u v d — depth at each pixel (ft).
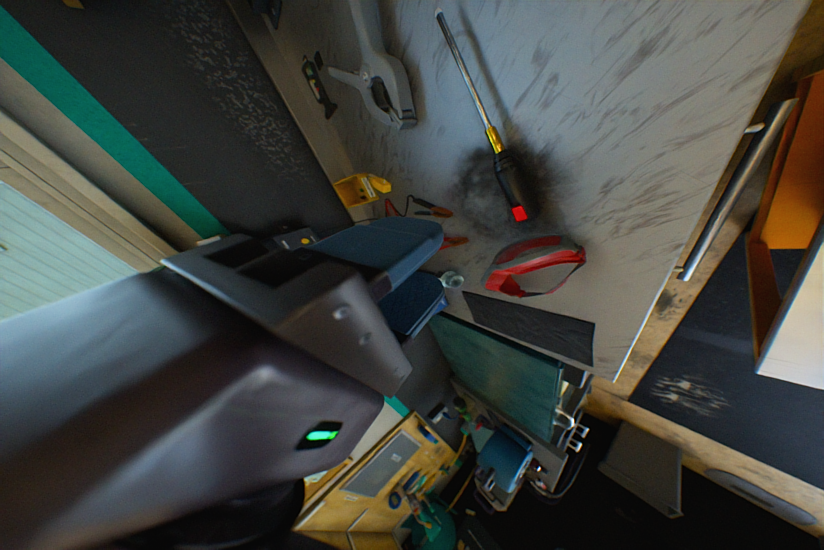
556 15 0.521
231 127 1.299
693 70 0.448
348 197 1.780
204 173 1.286
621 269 0.792
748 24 0.384
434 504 4.898
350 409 0.205
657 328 3.452
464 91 0.764
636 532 4.414
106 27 0.965
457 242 1.313
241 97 1.289
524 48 0.594
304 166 1.594
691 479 4.899
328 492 2.772
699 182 0.538
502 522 4.932
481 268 1.342
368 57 0.824
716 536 4.173
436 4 0.661
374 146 1.284
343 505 3.025
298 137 1.521
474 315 1.784
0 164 0.965
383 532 4.046
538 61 0.590
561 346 1.291
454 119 0.851
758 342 1.140
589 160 0.652
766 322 1.227
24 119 0.911
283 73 1.340
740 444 3.763
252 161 1.405
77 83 0.961
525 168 0.790
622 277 0.808
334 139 1.526
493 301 1.473
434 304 0.384
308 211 1.699
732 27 0.395
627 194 0.645
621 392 4.957
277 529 0.174
